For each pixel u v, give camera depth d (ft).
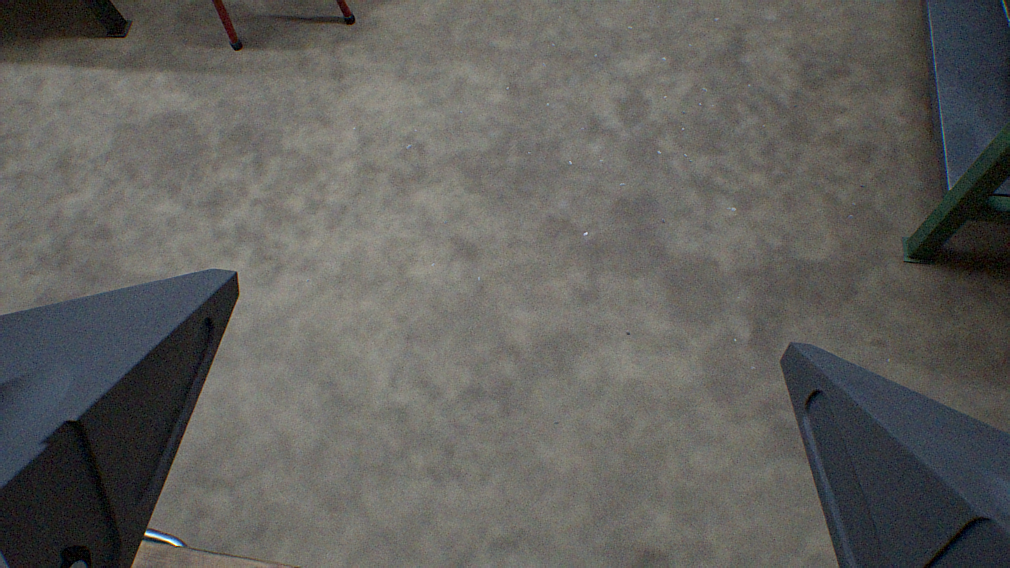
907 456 0.303
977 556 0.263
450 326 4.727
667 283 4.690
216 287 0.360
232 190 5.392
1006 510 0.278
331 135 5.512
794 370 0.407
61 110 5.929
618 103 5.347
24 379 0.251
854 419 0.344
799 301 4.540
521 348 4.609
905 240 4.620
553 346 4.591
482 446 4.368
